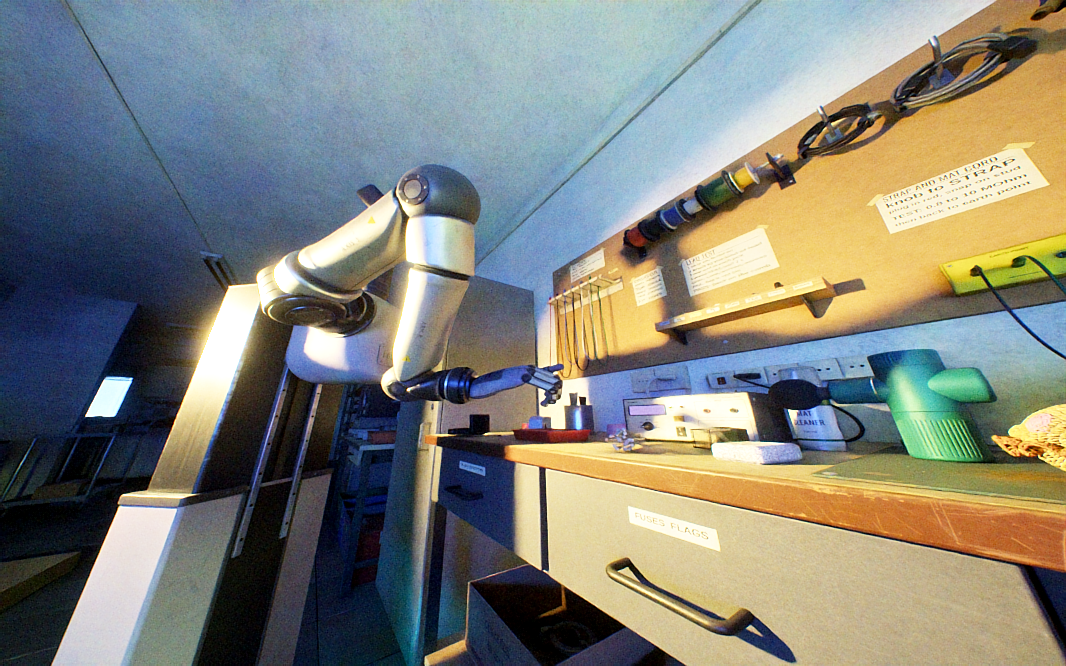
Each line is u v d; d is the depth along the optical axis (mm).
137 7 985
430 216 308
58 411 2917
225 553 436
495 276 2029
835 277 606
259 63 1142
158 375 4397
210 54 1113
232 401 463
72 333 3110
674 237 930
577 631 728
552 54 1121
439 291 336
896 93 558
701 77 988
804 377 602
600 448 454
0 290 2865
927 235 519
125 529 393
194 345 4938
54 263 2569
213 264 2537
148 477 3954
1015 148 464
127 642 343
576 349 1195
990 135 486
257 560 478
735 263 767
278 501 517
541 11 1002
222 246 2338
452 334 1211
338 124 1380
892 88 592
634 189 1135
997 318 458
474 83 1216
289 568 529
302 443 568
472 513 603
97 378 3110
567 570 379
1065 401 404
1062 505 152
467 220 331
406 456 1289
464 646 727
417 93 1251
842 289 594
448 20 1023
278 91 1240
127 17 1009
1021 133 463
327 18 1016
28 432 2791
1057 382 411
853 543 194
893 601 177
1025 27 479
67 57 1119
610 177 1262
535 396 1346
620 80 1209
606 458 347
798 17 779
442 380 383
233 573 444
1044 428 200
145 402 4441
